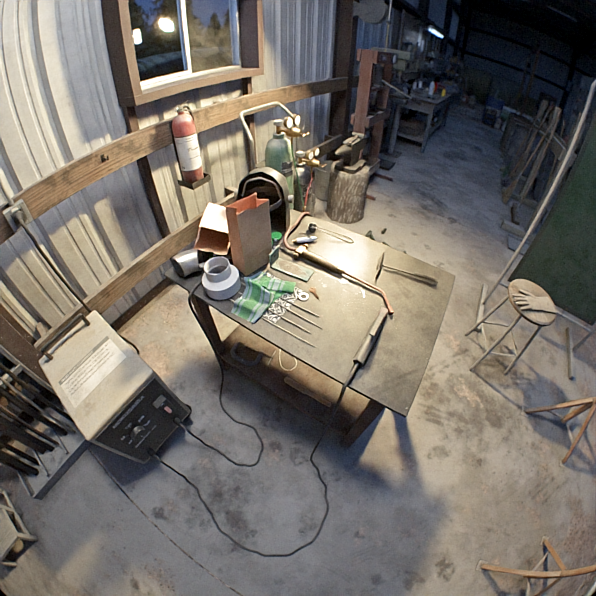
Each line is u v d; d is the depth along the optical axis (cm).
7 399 89.4
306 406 131.8
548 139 216.8
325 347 85.0
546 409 127.0
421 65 444.4
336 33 232.6
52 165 101.5
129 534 96.1
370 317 92.8
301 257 112.3
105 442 84.5
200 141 179.9
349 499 116.7
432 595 77.8
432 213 291.0
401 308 95.5
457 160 419.8
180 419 126.7
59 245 122.0
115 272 164.6
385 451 133.1
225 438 137.2
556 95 866.3
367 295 99.3
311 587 86.7
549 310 120.6
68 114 95.7
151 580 81.3
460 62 673.0
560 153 192.6
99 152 105.8
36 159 92.4
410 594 80.2
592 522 77.2
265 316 92.4
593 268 124.9
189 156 139.8
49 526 86.1
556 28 591.7
